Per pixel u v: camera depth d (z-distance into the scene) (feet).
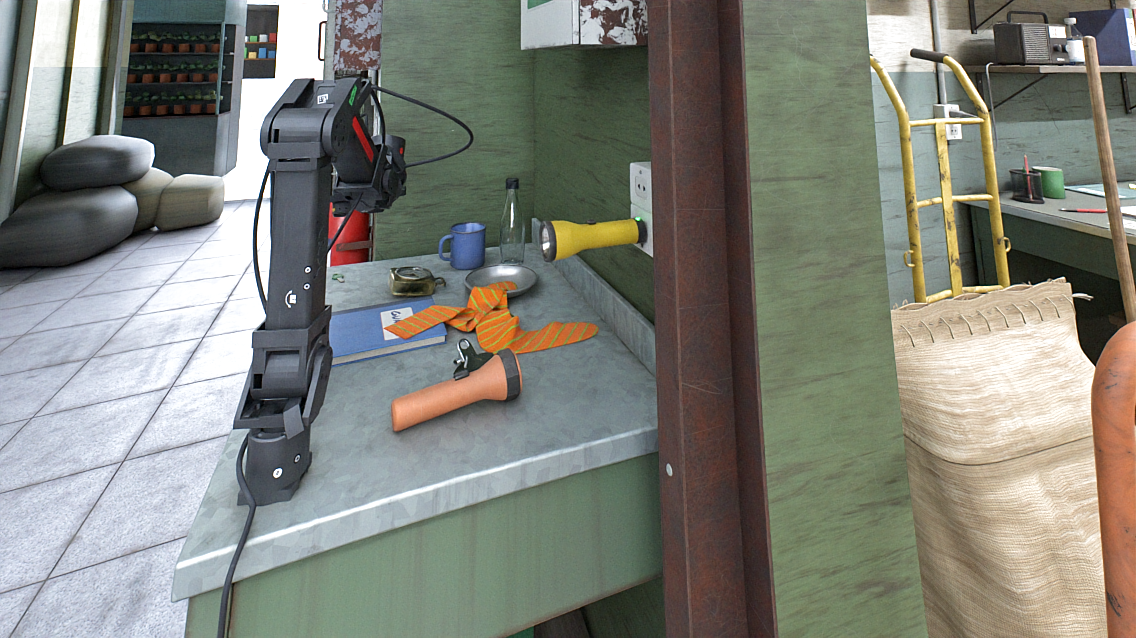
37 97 12.174
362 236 5.836
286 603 1.802
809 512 1.986
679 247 2.096
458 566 1.977
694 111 2.188
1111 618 1.810
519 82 4.818
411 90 4.501
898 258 6.037
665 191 2.000
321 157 2.143
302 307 2.031
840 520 2.024
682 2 2.228
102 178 12.257
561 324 3.063
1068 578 2.472
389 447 2.127
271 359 2.011
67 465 5.801
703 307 2.101
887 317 2.210
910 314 2.836
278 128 2.098
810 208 2.146
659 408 1.990
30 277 10.913
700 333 2.084
